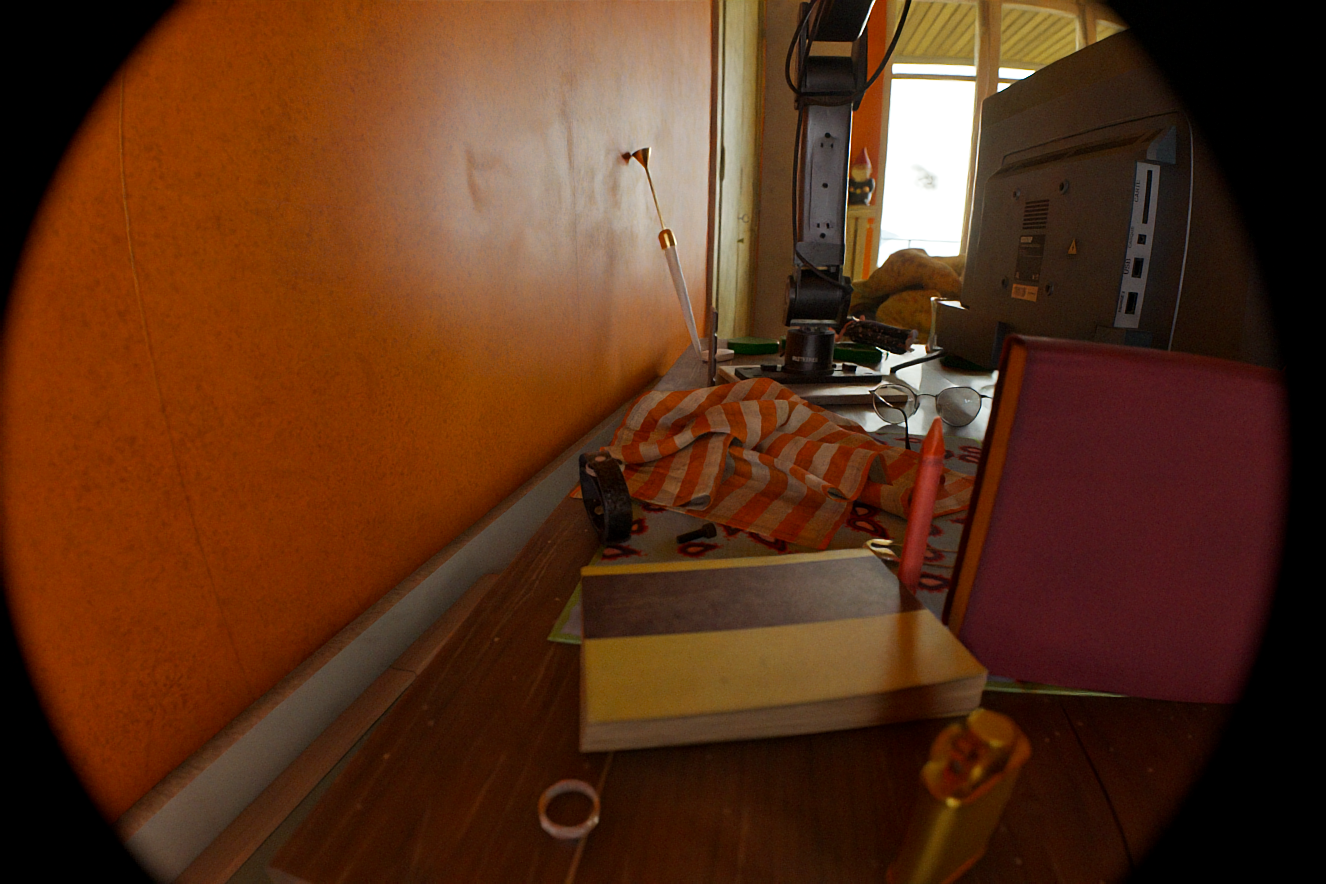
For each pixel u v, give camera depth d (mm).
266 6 260
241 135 266
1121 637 211
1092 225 454
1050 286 524
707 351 988
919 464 278
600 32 699
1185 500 186
